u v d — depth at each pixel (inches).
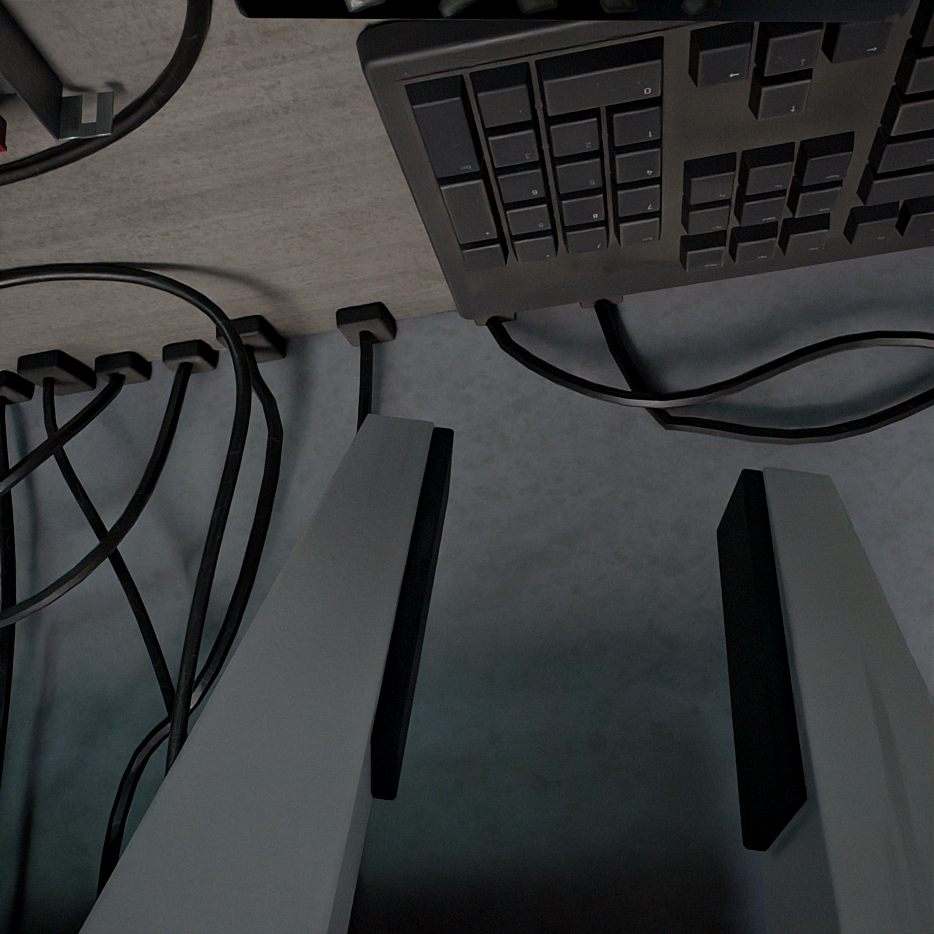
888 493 15.47
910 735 2.70
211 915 2.19
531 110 10.85
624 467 16.34
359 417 16.58
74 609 17.40
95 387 18.51
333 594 2.87
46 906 16.00
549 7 4.58
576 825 14.90
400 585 2.95
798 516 3.30
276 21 10.29
